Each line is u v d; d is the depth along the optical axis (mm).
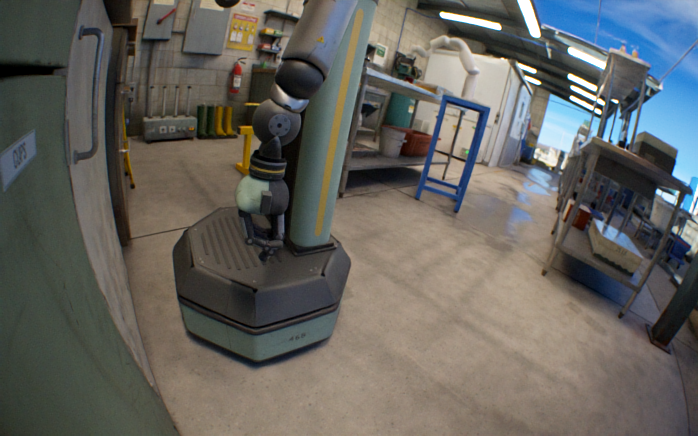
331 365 669
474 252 1500
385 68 4897
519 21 3434
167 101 2467
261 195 389
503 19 3640
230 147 2515
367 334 807
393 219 1702
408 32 4880
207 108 2734
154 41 1956
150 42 1974
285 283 588
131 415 135
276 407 510
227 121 2950
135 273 737
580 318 1015
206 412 433
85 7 125
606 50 2560
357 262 1180
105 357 148
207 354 584
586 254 1224
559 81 7159
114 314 287
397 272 1170
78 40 142
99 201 372
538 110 9386
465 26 5263
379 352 746
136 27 507
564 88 7410
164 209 1178
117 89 546
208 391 486
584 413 509
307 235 696
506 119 5157
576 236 1500
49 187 105
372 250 1302
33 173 76
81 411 56
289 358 658
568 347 823
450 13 4210
